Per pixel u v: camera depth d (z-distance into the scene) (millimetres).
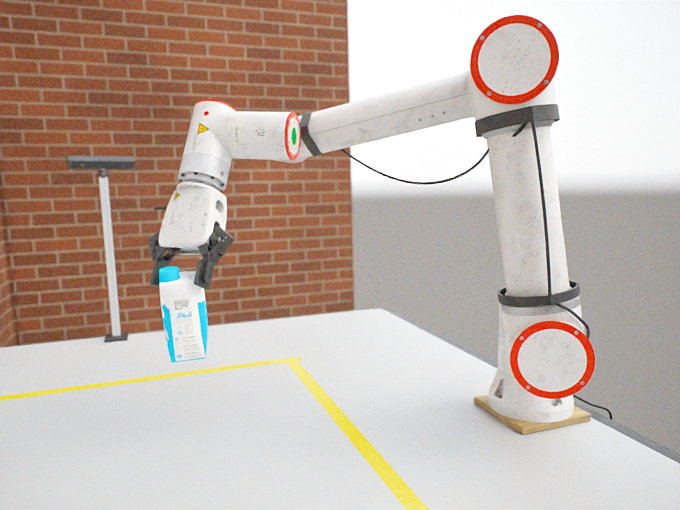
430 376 1170
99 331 3139
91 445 884
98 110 2995
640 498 701
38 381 1193
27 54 2849
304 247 3501
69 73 2925
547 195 750
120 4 2968
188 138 882
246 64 3236
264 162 3345
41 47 2866
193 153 861
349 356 1321
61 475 791
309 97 3391
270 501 713
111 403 1059
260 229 3388
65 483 769
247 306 3420
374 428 923
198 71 3148
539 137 741
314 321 1679
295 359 1306
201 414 997
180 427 944
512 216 764
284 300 3499
